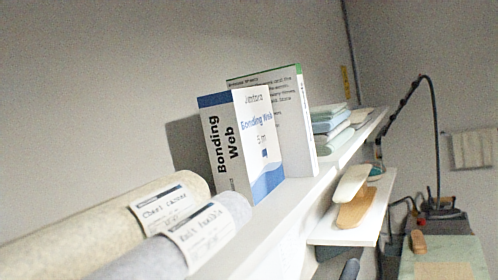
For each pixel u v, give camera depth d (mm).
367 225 1181
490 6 1897
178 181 492
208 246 375
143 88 593
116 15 553
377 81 2316
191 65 719
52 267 315
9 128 392
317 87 1477
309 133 680
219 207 424
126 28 570
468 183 2167
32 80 422
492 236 2156
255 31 1003
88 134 489
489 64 1967
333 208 1411
